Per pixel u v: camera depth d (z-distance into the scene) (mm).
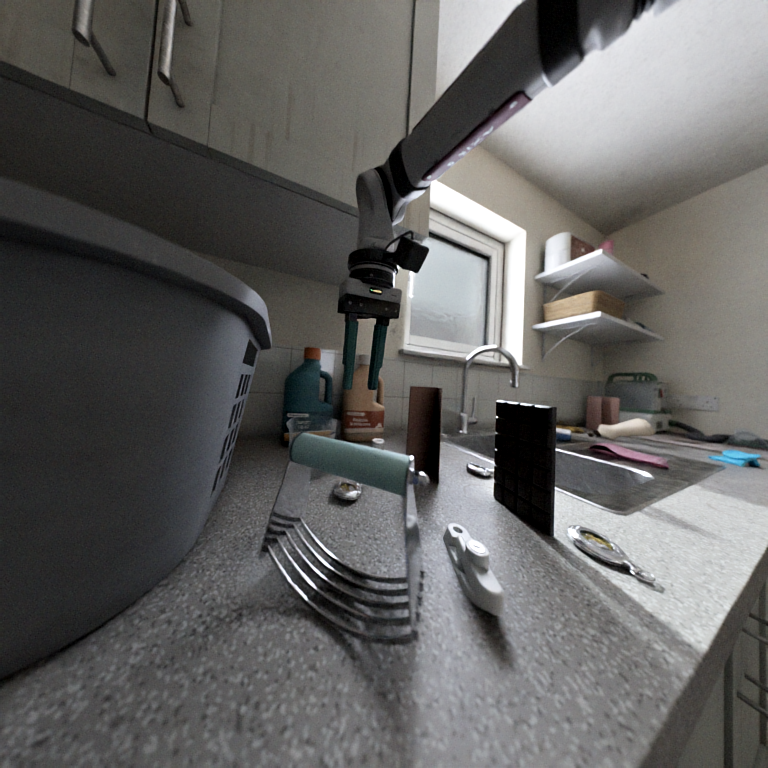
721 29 628
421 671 126
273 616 151
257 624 145
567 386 1241
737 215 1029
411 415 390
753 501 376
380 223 230
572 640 147
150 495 144
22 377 98
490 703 115
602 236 1450
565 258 1025
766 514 334
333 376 675
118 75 252
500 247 1194
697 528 286
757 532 285
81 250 96
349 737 101
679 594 187
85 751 93
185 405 150
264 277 604
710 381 1065
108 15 249
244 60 312
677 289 1175
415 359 813
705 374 1079
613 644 146
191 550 202
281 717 106
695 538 265
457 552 207
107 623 141
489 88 132
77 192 376
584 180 1093
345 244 475
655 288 1135
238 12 310
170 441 147
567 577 197
